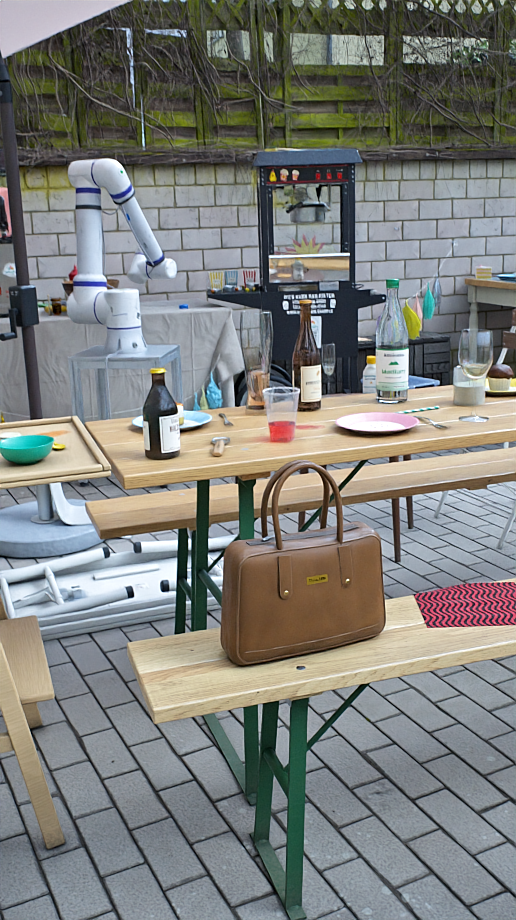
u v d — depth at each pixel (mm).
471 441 1878
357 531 1577
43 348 4545
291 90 5511
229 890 1682
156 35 5195
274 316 4862
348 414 2095
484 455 2803
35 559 3373
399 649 1582
